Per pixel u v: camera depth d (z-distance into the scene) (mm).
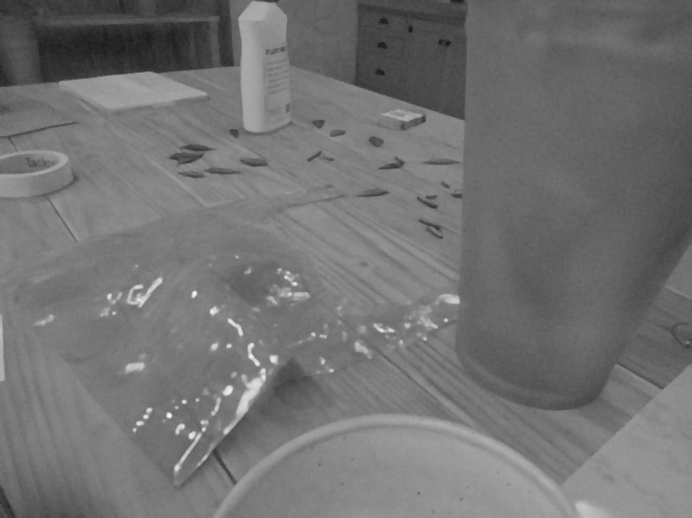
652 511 286
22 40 2099
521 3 231
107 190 635
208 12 3064
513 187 277
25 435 316
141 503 281
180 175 686
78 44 2724
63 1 2604
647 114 226
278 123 864
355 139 851
